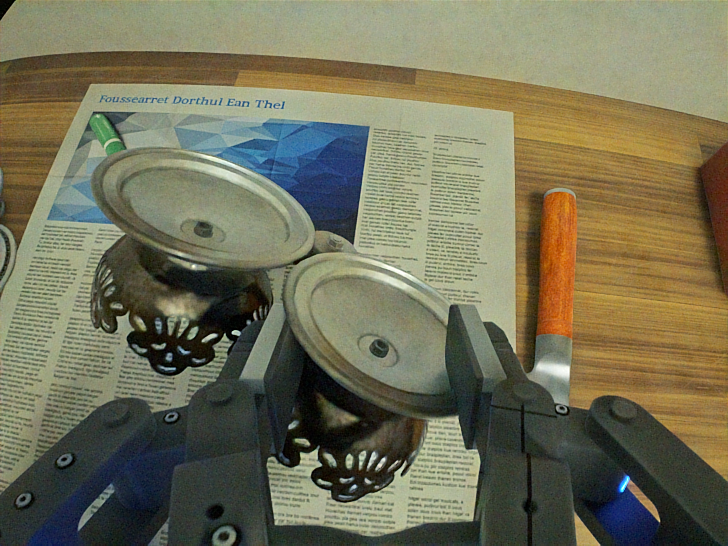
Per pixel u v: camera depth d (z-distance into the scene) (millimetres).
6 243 268
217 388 80
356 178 302
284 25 309
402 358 136
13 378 244
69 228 278
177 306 126
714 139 337
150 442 75
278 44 326
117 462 67
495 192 305
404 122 320
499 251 290
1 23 284
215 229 143
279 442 97
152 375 251
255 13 299
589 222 302
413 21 298
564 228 269
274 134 311
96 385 247
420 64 335
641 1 259
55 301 261
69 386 245
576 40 297
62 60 330
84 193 288
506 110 330
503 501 57
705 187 316
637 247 298
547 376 252
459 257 287
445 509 237
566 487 59
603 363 269
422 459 245
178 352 129
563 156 319
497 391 85
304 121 316
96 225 280
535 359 256
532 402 82
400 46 321
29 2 272
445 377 127
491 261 287
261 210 152
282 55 337
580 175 315
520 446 72
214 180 152
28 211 281
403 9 290
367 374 105
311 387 123
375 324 141
